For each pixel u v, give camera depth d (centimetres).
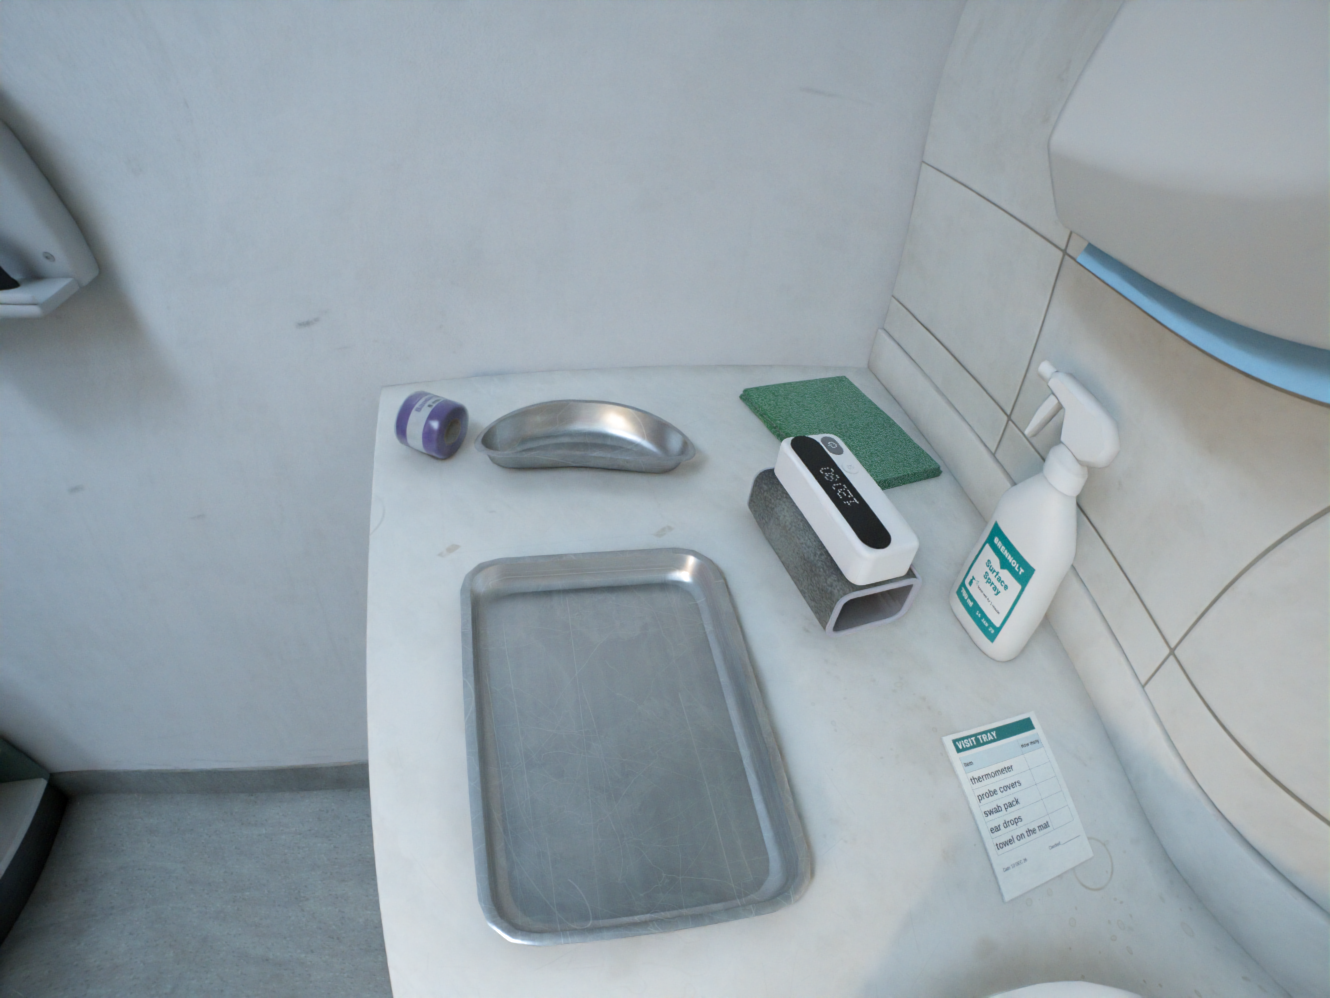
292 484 82.6
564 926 39.9
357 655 108.2
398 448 68.5
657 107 58.6
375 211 60.7
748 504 64.9
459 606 56.0
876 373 86.3
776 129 62.2
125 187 49.8
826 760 49.4
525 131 58.2
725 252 73.3
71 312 56.1
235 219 55.7
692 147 62.9
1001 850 44.3
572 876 42.3
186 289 59.3
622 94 56.9
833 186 68.4
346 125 52.3
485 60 51.0
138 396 66.1
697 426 74.7
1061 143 34.4
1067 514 46.6
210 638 97.8
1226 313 29.9
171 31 43.7
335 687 112.7
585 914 40.6
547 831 44.2
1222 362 37.0
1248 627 37.3
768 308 79.7
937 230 67.7
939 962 38.7
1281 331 28.0
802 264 75.9
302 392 73.8
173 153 48.9
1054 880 42.4
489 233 66.1
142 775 119.9
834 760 49.4
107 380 62.9
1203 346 32.1
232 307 63.1
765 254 74.2
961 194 61.3
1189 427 40.2
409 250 65.2
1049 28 45.7
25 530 73.0
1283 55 26.1
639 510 65.1
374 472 66.0
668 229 70.0
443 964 37.3
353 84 49.3
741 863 43.7
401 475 65.8
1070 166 34.6
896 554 52.0
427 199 61.4
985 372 66.1
